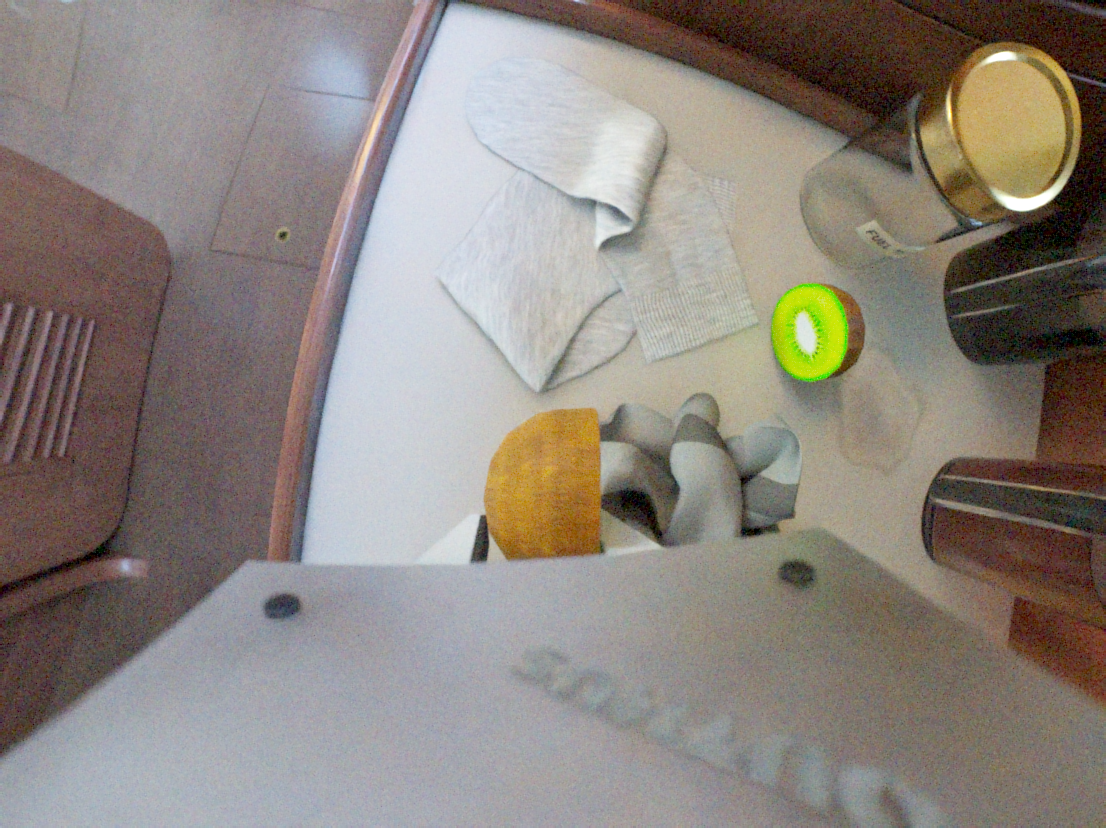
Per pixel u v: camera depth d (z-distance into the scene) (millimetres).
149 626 906
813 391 260
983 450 292
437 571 75
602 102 237
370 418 216
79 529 778
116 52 920
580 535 111
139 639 901
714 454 203
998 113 160
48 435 689
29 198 604
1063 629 269
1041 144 164
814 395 260
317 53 1009
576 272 231
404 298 220
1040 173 163
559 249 230
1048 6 195
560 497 111
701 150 251
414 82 222
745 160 256
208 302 958
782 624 55
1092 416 276
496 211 227
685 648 53
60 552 749
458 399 224
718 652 51
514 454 121
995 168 158
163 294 922
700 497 200
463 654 53
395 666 50
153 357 929
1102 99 233
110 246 739
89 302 720
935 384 281
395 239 220
